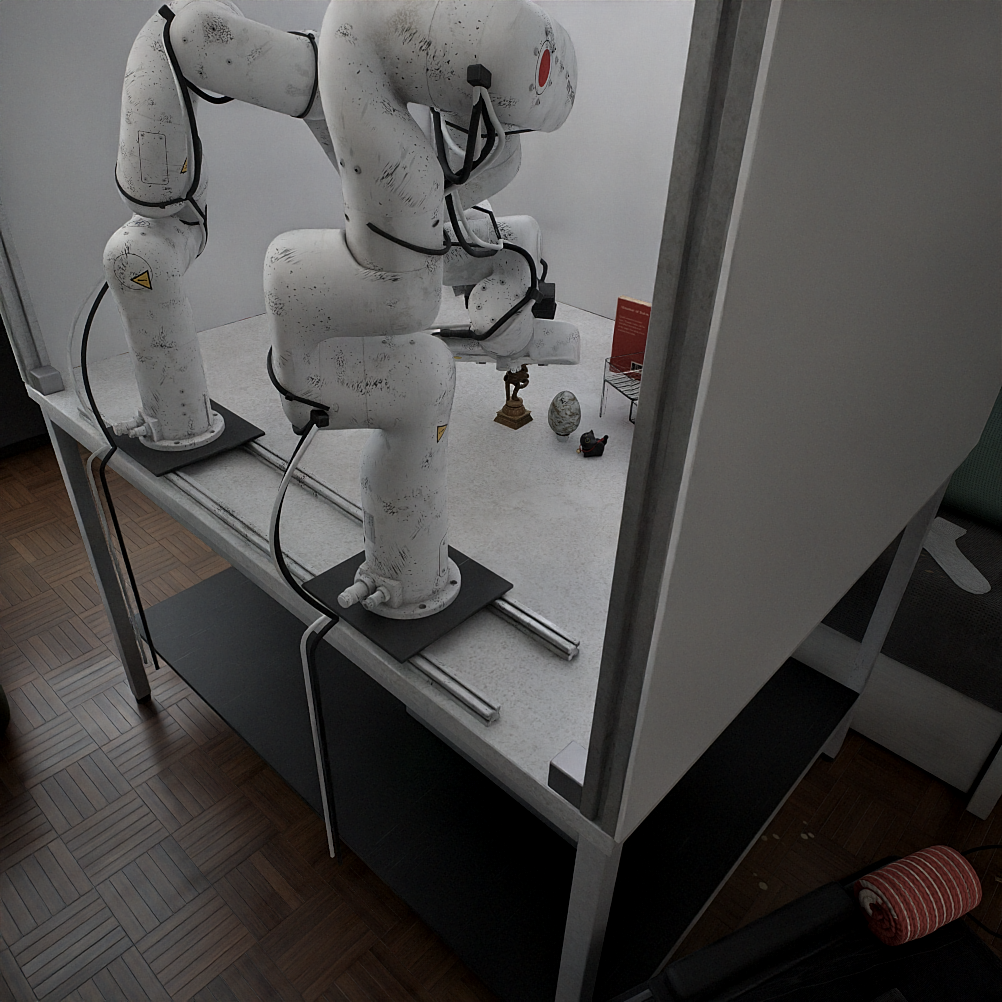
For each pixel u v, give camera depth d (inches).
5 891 58.67
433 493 33.50
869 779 69.33
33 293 54.32
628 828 28.26
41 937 56.04
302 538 42.26
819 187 18.45
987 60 23.57
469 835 53.68
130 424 46.99
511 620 37.11
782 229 17.89
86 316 57.50
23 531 94.45
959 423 44.98
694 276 17.86
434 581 36.12
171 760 68.58
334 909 58.40
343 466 48.32
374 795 55.99
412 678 34.33
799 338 21.37
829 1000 28.91
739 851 53.37
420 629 35.35
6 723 68.27
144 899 58.52
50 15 48.78
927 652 63.47
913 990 29.29
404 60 24.06
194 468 47.58
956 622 60.98
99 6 50.47
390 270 26.83
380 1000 53.39
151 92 37.48
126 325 43.81
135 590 50.51
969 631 60.51
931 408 37.68
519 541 42.67
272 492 45.75
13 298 52.10
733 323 17.98
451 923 48.75
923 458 41.24
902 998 27.77
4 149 49.80
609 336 66.54
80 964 54.65
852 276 22.47
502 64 23.20
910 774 69.92
